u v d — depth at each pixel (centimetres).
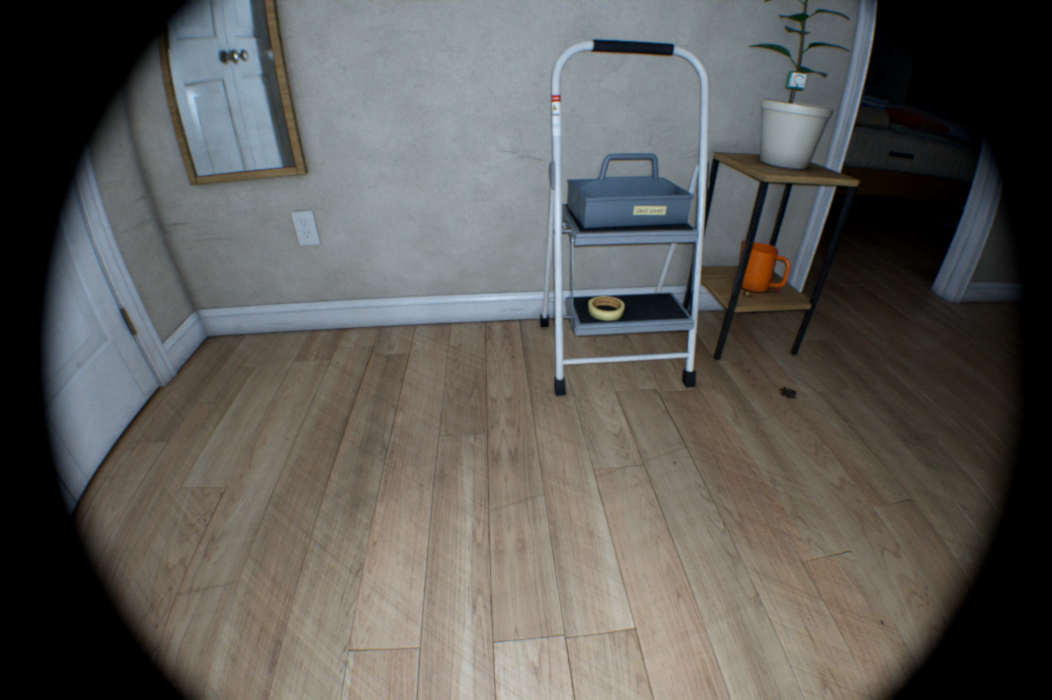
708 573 82.7
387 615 75.5
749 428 116.3
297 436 112.2
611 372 136.6
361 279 148.3
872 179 258.8
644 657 70.1
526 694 65.4
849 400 125.6
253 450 107.6
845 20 114.4
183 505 92.2
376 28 107.3
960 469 101.3
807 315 136.3
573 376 134.8
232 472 101.2
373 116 120.0
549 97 122.6
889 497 95.8
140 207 118.0
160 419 115.3
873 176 257.6
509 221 142.6
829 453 108.3
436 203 136.6
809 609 75.5
